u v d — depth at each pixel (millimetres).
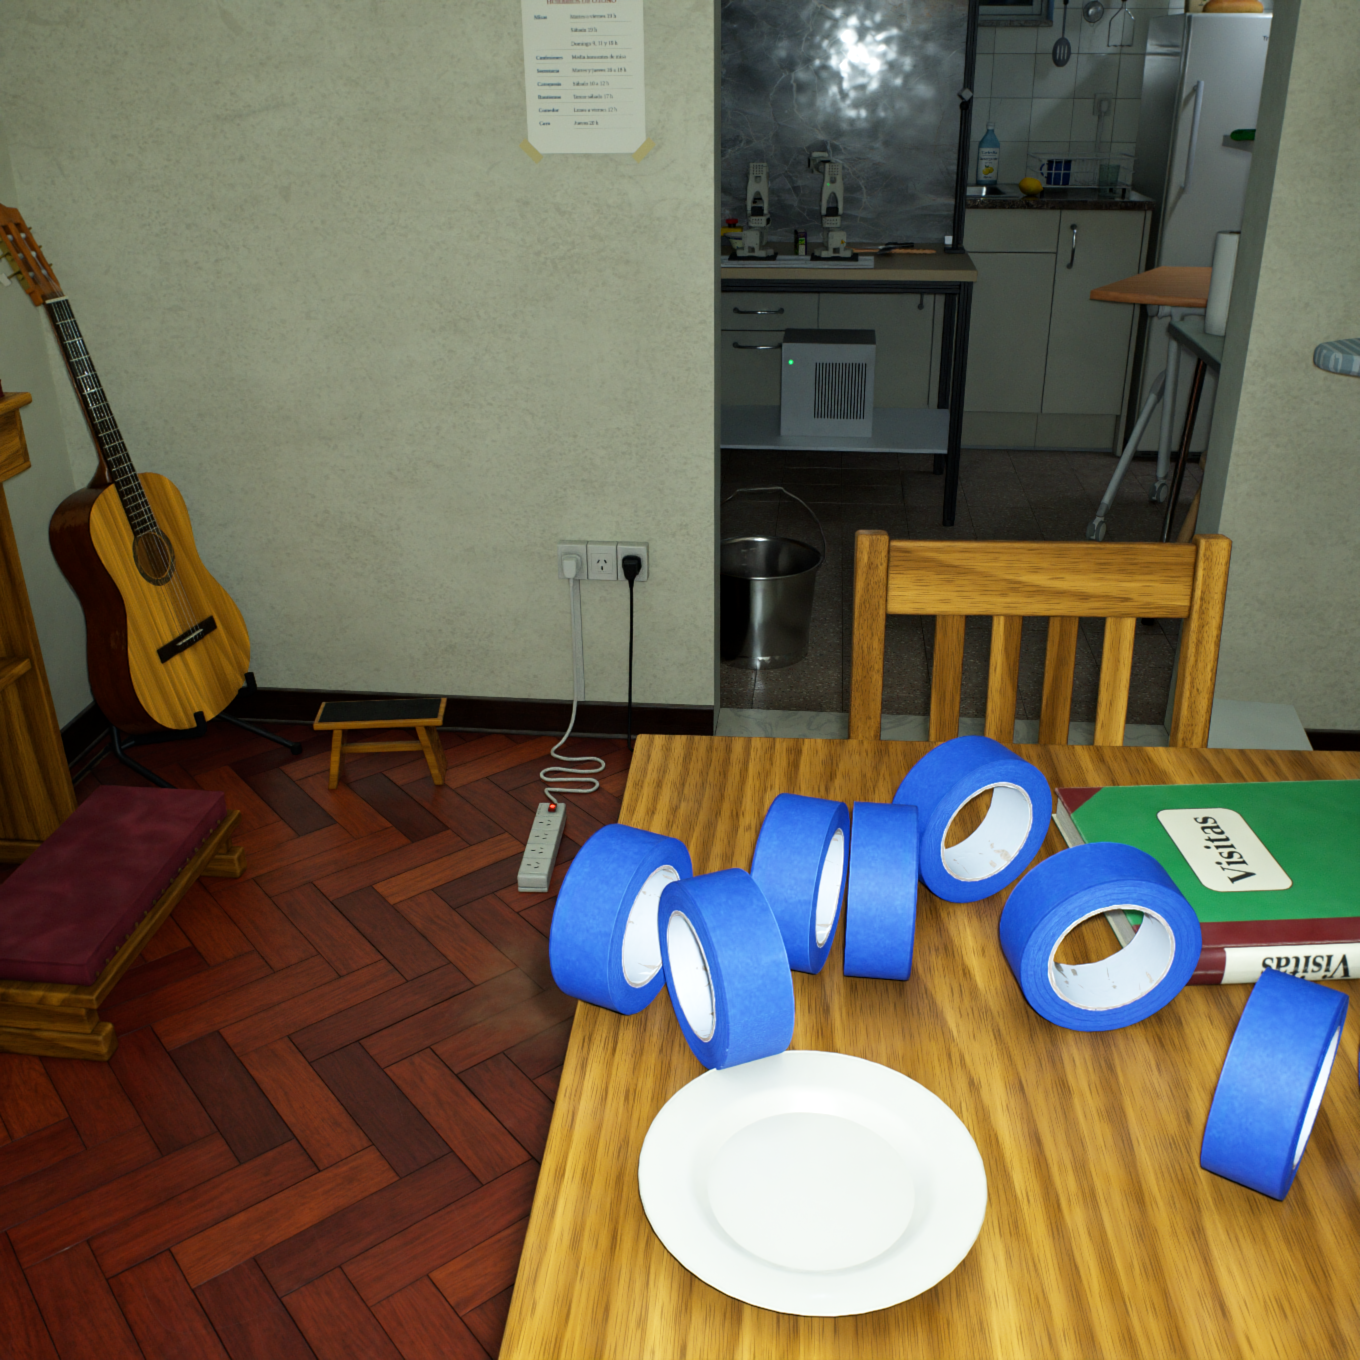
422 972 2086
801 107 4113
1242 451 2409
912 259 3893
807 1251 683
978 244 4449
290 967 2100
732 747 1197
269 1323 1498
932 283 3724
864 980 893
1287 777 1134
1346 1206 708
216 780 2652
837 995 880
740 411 4410
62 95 2371
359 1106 1818
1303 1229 694
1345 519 2440
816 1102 777
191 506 2695
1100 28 4623
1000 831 992
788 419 4100
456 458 2587
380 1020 1982
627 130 2292
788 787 1131
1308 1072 658
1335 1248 682
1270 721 2051
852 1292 646
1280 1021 678
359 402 2560
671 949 843
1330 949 872
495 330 2470
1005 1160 745
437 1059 1904
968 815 1085
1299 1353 626
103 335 2559
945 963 909
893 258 3915
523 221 2379
